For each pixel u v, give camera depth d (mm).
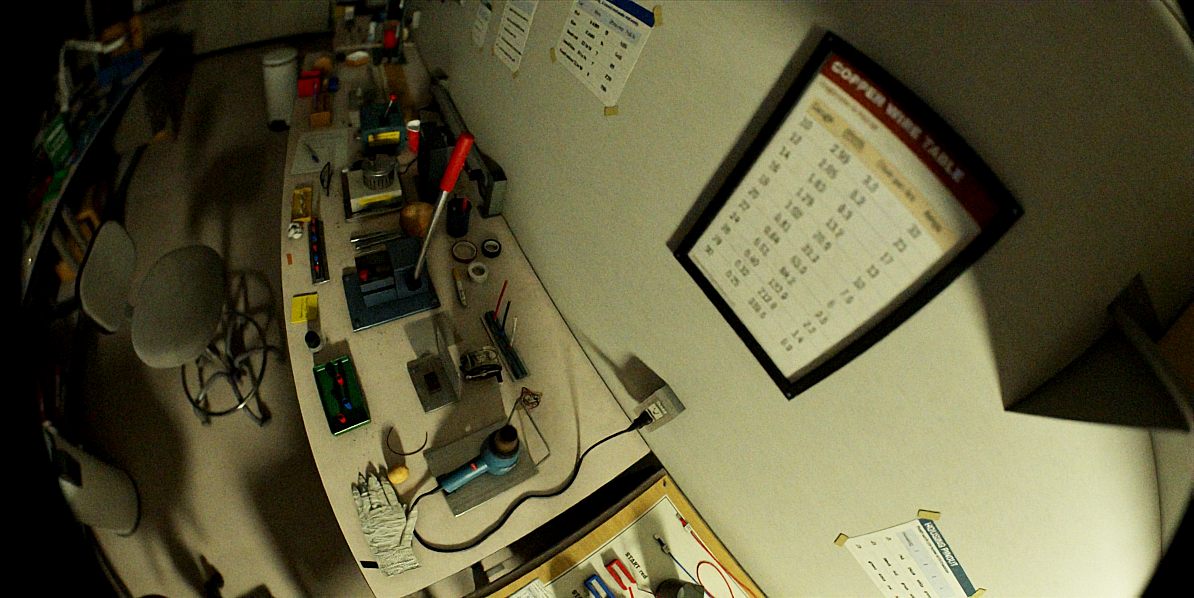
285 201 800
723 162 539
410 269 763
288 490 811
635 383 847
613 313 844
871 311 411
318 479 916
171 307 487
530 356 898
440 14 1389
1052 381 213
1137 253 111
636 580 593
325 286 734
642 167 668
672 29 533
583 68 719
